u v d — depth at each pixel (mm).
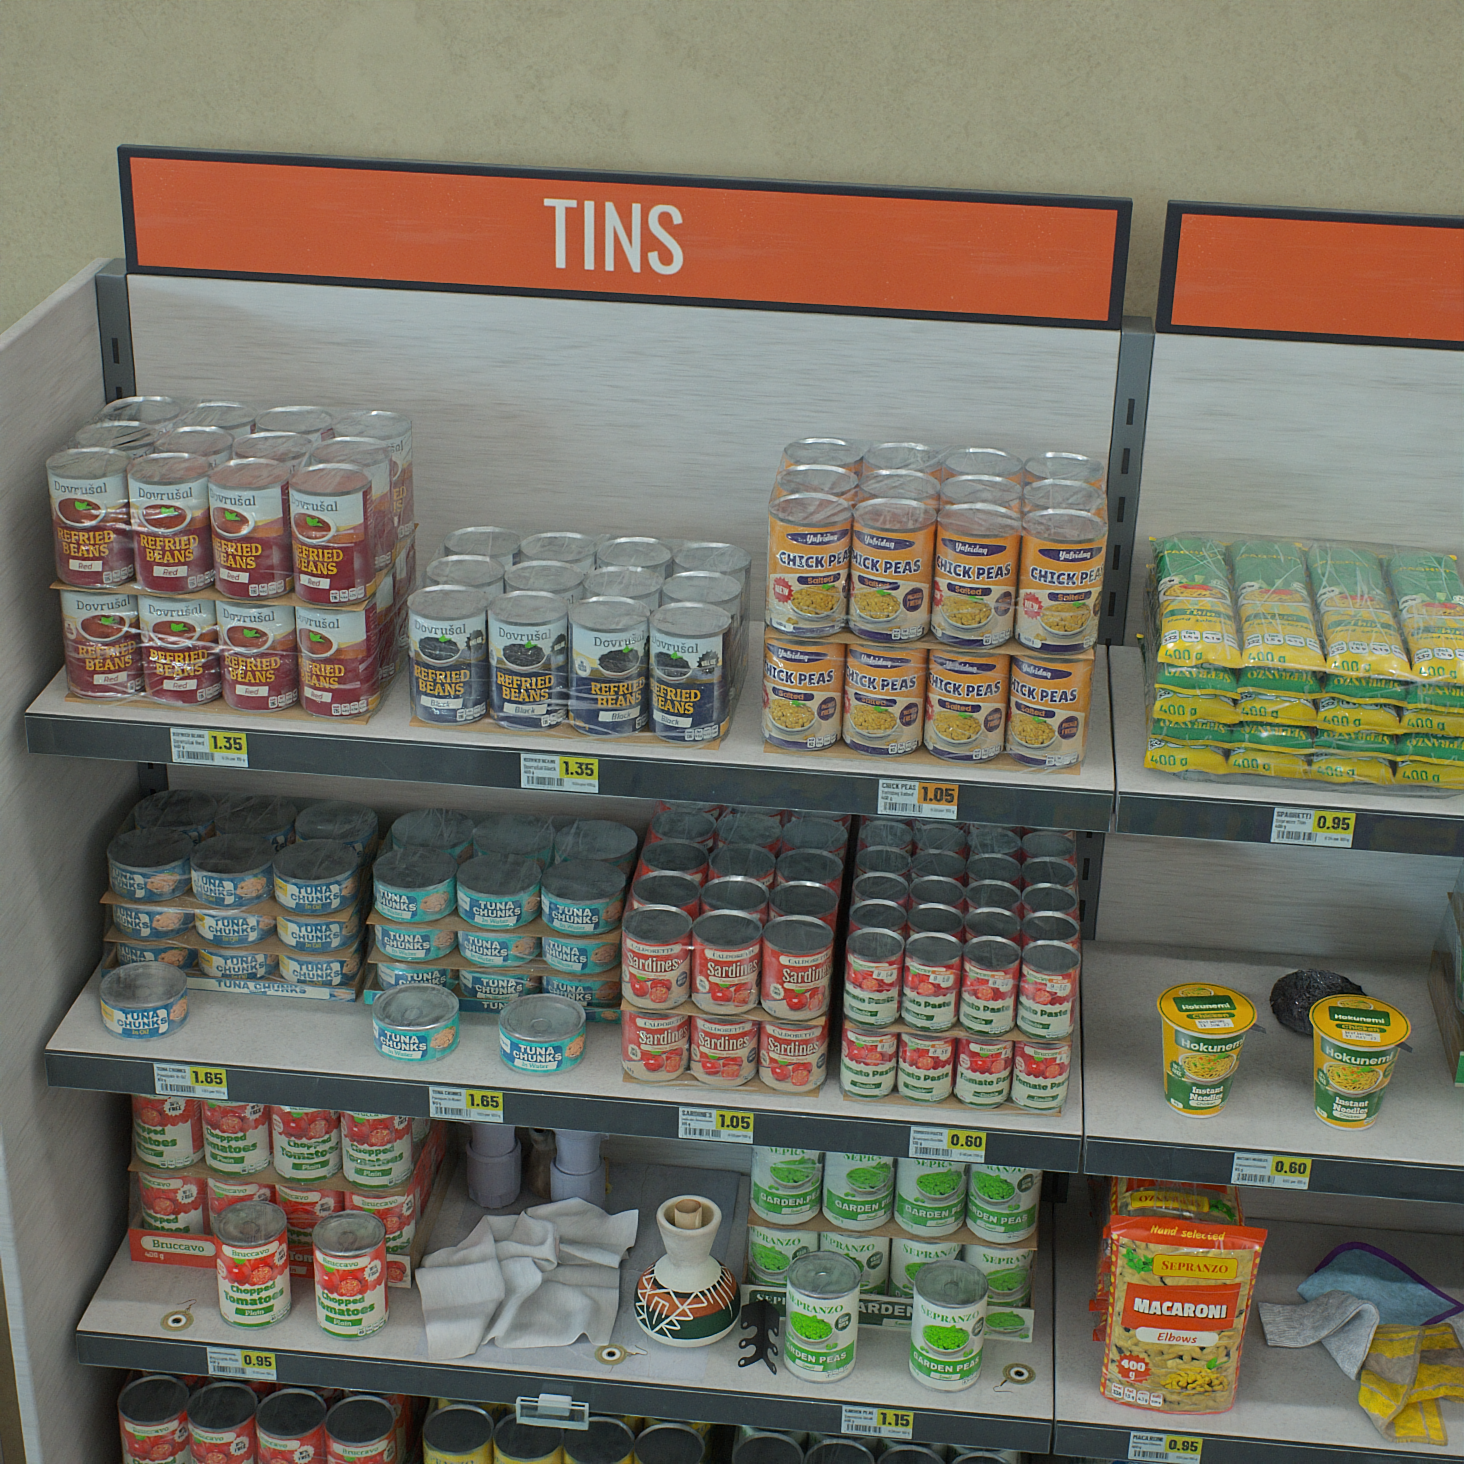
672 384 2473
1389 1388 2532
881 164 2427
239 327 2494
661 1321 2566
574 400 2490
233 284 2475
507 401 2498
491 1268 2649
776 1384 2546
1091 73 2370
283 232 2445
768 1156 2557
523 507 2545
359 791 2705
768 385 2463
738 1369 2564
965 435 2464
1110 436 2449
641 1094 2401
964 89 2389
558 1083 2414
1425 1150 2353
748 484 2509
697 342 2452
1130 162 2402
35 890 2440
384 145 2470
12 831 2370
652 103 2425
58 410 2413
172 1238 2674
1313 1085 2446
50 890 2481
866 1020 2354
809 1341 2527
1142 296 2456
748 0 2374
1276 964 2648
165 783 2722
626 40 2402
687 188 2385
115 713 2333
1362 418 2415
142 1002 2449
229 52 2446
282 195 2429
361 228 2435
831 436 2479
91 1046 2448
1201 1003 2376
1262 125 2374
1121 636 2533
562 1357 2572
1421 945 2652
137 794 2726
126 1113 2764
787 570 2216
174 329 2502
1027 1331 2608
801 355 2446
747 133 2428
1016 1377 2562
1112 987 2598
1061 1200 2833
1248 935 2669
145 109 2479
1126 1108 2402
